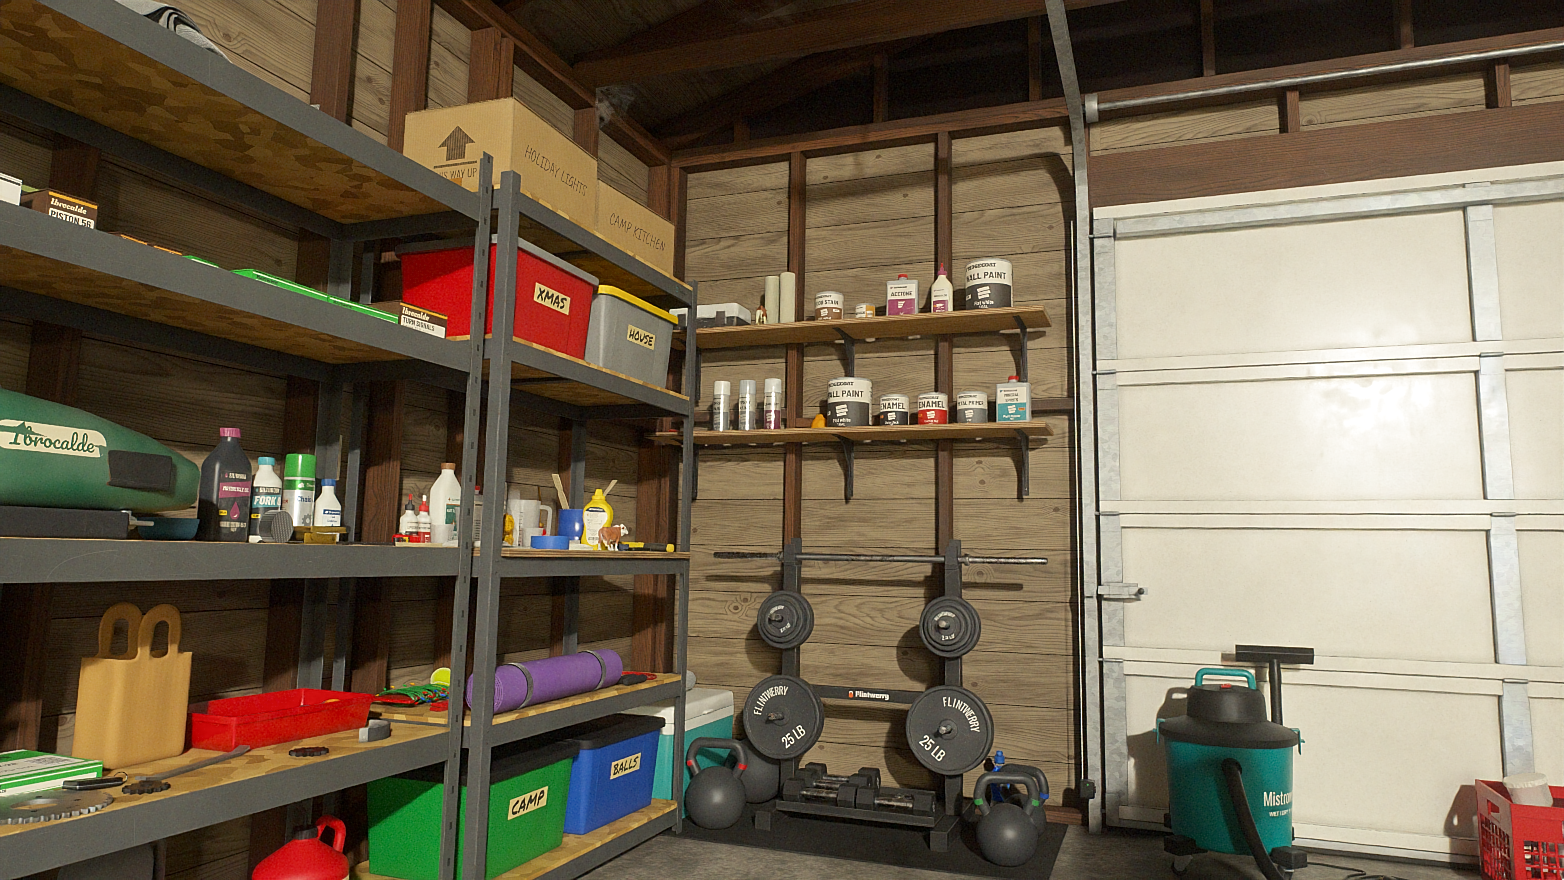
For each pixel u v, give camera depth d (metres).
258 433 2.426
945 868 2.915
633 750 3.083
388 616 2.691
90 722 1.787
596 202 3.039
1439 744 3.087
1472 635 3.091
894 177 4.069
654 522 4.119
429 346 2.187
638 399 3.071
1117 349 3.571
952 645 3.279
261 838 2.358
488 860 2.431
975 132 3.926
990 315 3.523
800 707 3.457
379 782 2.475
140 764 1.817
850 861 2.985
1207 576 3.376
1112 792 3.369
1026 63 3.933
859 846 3.121
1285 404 3.357
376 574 2.020
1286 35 3.604
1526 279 3.158
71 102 1.874
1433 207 3.230
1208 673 3.051
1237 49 3.658
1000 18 3.239
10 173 1.916
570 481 3.527
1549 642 3.021
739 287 4.257
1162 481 3.463
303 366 2.419
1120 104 3.619
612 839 2.857
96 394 2.059
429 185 2.201
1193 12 3.730
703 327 3.952
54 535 1.502
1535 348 3.100
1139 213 3.574
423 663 2.942
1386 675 3.132
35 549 1.411
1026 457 3.653
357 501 2.719
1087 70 3.844
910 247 4.008
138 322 2.030
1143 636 3.424
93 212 1.591
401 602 2.864
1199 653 3.328
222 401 2.336
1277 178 3.472
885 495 3.918
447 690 2.649
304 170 2.190
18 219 1.402
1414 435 3.213
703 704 3.592
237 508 2.081
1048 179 3.845
